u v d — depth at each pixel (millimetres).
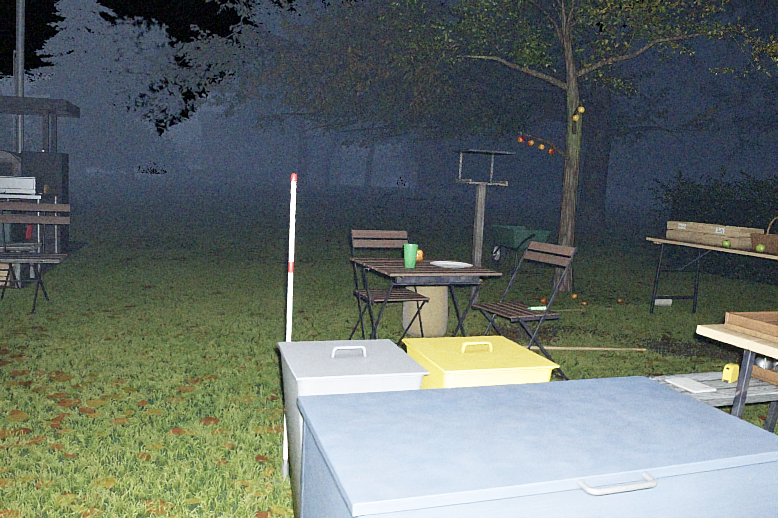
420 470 1123
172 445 2582
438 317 4721
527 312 3667
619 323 5607
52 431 2680
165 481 2343
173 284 6410
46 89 45537
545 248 3863
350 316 5287
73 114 8813
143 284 6343
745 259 9006
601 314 5924
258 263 8270
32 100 8127
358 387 1730
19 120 11386
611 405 1518
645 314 5998
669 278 8938
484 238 14228
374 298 3850
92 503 2127
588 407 1497
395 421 1351
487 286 7443
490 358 1952
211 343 4276
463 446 1237
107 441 2629
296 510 1946
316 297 6132
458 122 17479
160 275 6925
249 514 2151
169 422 2911
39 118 44912
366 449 1200
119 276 6625
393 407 1435
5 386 3230
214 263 8121
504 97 17543
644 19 6921
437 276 3230
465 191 43779
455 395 1540
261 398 3251
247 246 10084
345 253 9801
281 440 2758
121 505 2117
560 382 1685
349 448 1201
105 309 5189
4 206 5041
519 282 7860
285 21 16221
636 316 5937
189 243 10402
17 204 5073
